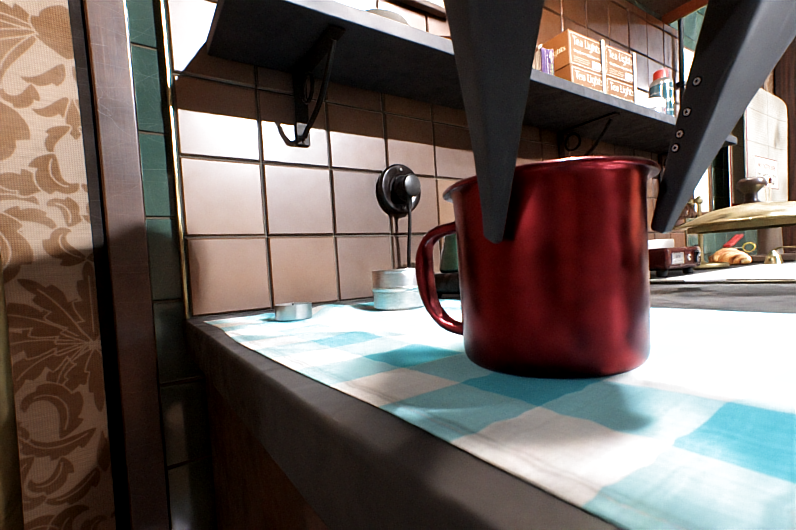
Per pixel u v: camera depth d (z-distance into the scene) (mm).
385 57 536
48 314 435
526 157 843
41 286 432
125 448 463
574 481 82
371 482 103
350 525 116
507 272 152
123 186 464
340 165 606
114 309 458
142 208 475
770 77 1792
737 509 70
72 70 450
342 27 464
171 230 496
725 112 146
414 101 684
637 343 149
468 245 168
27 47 430
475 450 98
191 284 492
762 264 920
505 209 140
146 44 483
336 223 601
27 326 426
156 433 479
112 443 465
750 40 135
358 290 621
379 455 102
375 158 640
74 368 446
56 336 438
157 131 488
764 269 699
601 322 143
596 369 144
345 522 119
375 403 138
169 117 484
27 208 427
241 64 527
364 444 109
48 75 438
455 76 603
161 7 476
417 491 87
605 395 130
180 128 488
